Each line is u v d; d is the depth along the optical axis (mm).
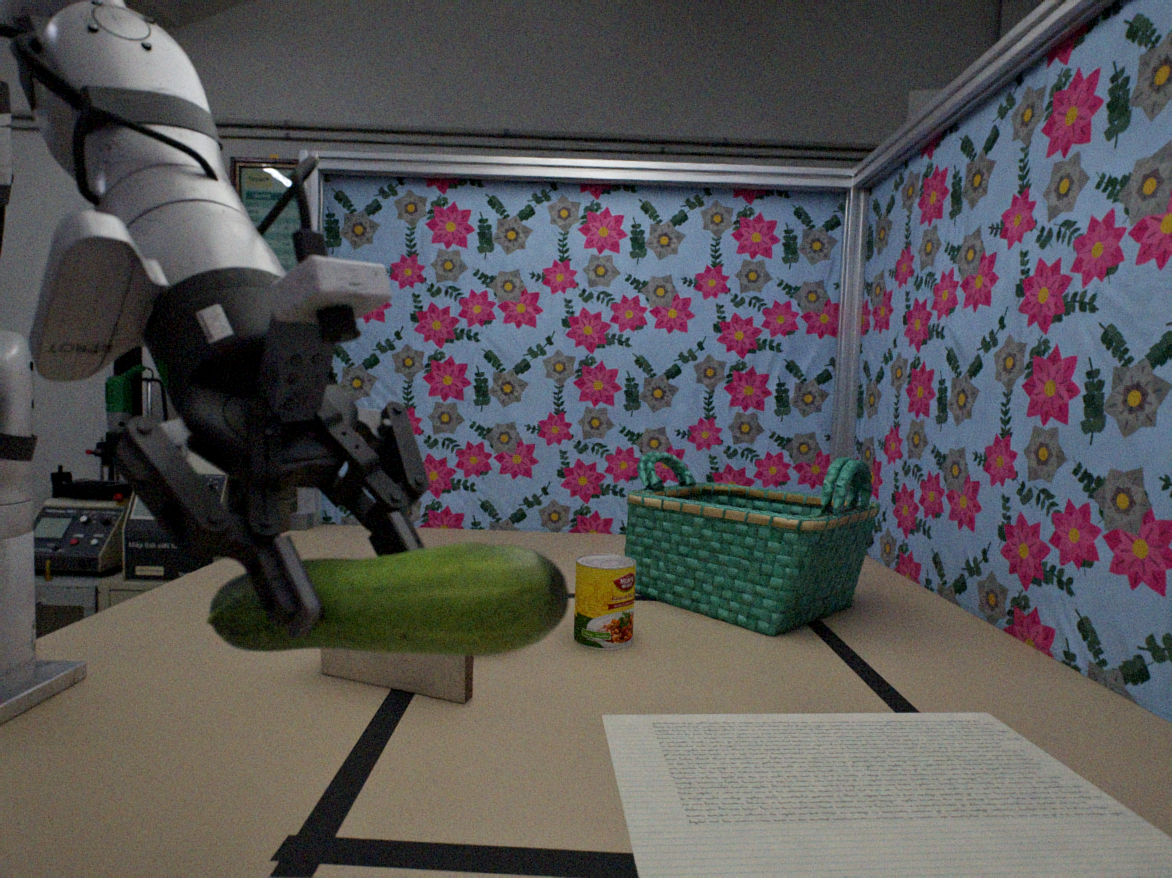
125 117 344
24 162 2179
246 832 462
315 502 1514
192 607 932
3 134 547
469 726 622
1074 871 450
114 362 2060
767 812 504
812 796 527
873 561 1364
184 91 373
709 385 1533
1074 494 824
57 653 757
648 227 1511
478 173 1465
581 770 554
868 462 1426
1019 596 920
